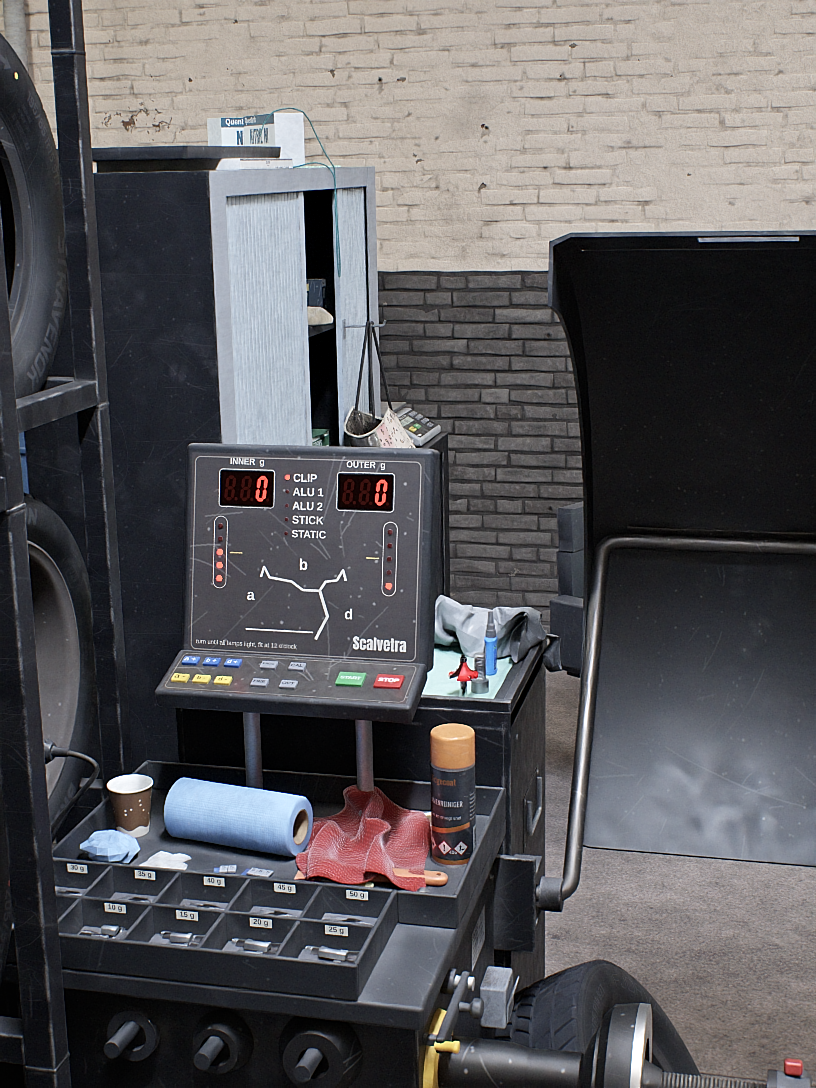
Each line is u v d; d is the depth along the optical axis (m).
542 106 5.637
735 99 5.474
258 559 2.334
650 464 2.659
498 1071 1.975
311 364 4.063
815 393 2.503
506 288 5.830
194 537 2.358
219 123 3.801
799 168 5.480
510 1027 2.462
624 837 2.639
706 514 2.675
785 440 2.576
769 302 2.346
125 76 5.988
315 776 2.468
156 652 3.111
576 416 5.883
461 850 2.232
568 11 5.538
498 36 5.616
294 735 2.590
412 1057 1.931
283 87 5.848
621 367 2.542
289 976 1.900
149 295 2.933
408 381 6.005
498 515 6.049
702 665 2.717
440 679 2.644
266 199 3.196
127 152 2.933
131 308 2.948
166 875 2.145
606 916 3.872
